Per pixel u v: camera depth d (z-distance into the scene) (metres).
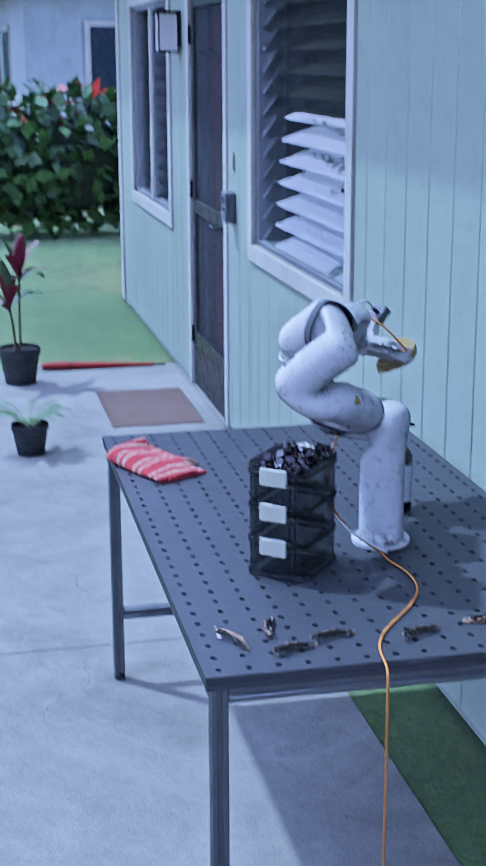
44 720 3.738
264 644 2.469
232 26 6.060
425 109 3.743
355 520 3.125
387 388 4.209
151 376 7.744
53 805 3.314
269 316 5.691
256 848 3.132
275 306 5.578
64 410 7.007
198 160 7.138
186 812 3.282
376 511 2.928
